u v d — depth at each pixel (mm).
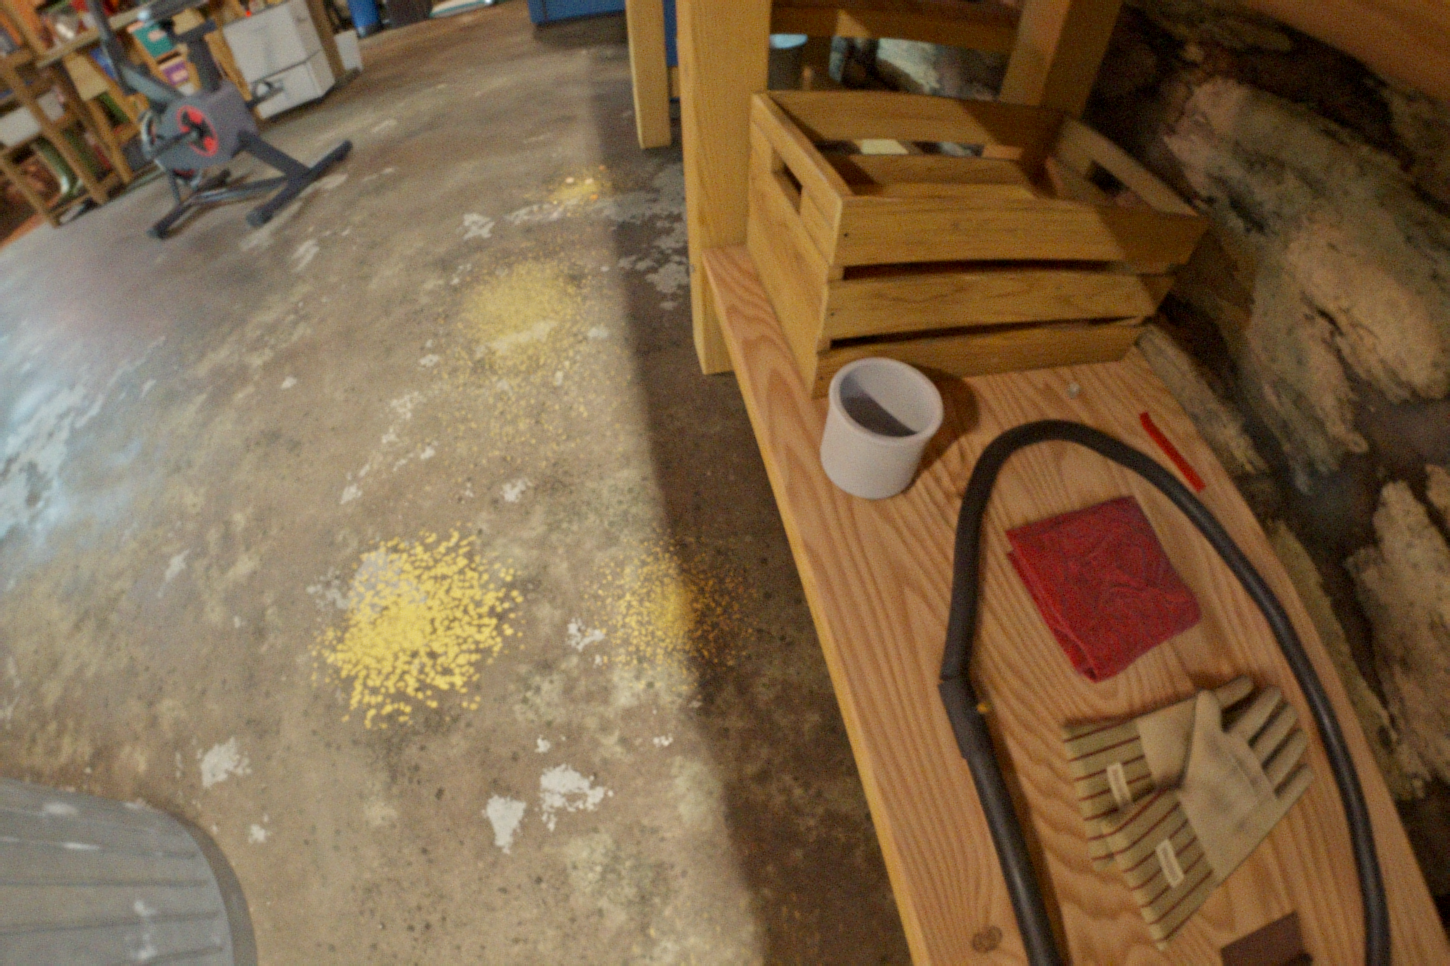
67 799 318
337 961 435
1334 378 393
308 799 535
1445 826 282
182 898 363
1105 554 447
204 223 1415
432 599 688
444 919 481
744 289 642
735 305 625
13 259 1671
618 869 527
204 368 958
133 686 577
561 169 1339
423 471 799
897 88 1108
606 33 2338
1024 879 303
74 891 252
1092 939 291
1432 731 302
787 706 629
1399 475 345
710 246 692
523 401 873
